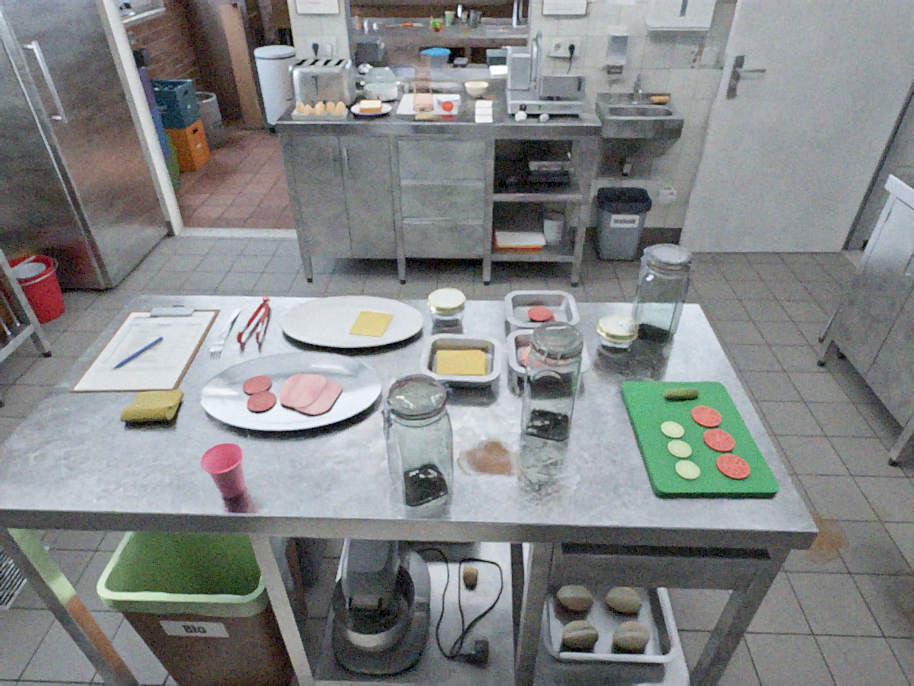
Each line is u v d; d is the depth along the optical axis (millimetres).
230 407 1235
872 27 2900
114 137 3210
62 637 1740
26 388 2634
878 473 2234
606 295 3248
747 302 3189
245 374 1317
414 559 1678
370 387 1275
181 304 1556
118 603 1312
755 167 3315
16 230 3050
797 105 3117
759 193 3406
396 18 5018
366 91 3062
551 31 3065
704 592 1850
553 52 3104
